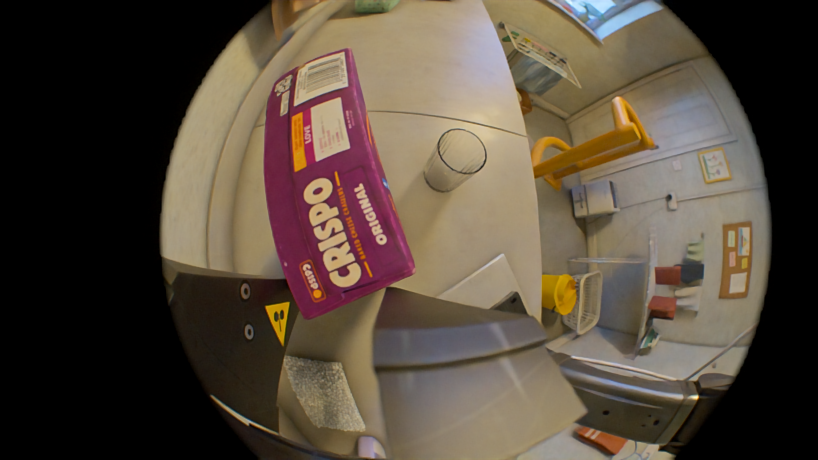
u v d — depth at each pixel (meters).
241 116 0.104
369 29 0.249
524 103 1.479
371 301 0.254
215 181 0.087
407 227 0.284
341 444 0.164
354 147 0.071
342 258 0.067
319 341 0.210
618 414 0.070
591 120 1.622
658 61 0.471
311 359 0.197
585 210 1.628
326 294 0.064
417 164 0.296
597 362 0.149
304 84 0.056
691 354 0.462
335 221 0.067
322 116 0.063
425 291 0.288
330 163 0.066
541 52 0.855
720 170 0.370
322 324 0.217
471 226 0.327
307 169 0.062
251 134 0.157
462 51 0.354
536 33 0.783
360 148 0.072
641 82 0.847
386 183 0.085
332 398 0.181
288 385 0.159
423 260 0.291
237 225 0.154
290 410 0.138
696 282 0.679
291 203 0.059
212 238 0.091
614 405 0.079
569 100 1.572
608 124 1.431
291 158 0.058
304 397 0.152
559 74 0.923
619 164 1.425
